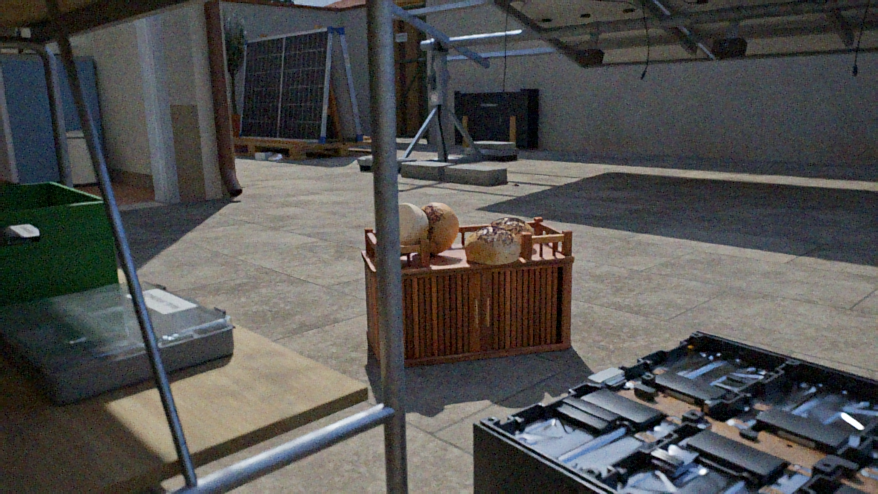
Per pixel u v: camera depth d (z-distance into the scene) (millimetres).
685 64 5984
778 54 4450
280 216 3300
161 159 3730
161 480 608
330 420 1176
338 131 7088
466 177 4436
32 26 1517
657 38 4601
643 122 6373
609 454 783
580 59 4471
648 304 1796
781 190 3865
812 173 4658
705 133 5958
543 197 3764
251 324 1695
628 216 3119
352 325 1673
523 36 4874
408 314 1383
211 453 639
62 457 621
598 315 1714
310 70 6780
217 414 702
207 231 2947
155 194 3880
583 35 4916
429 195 3928
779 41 4262
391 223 712
